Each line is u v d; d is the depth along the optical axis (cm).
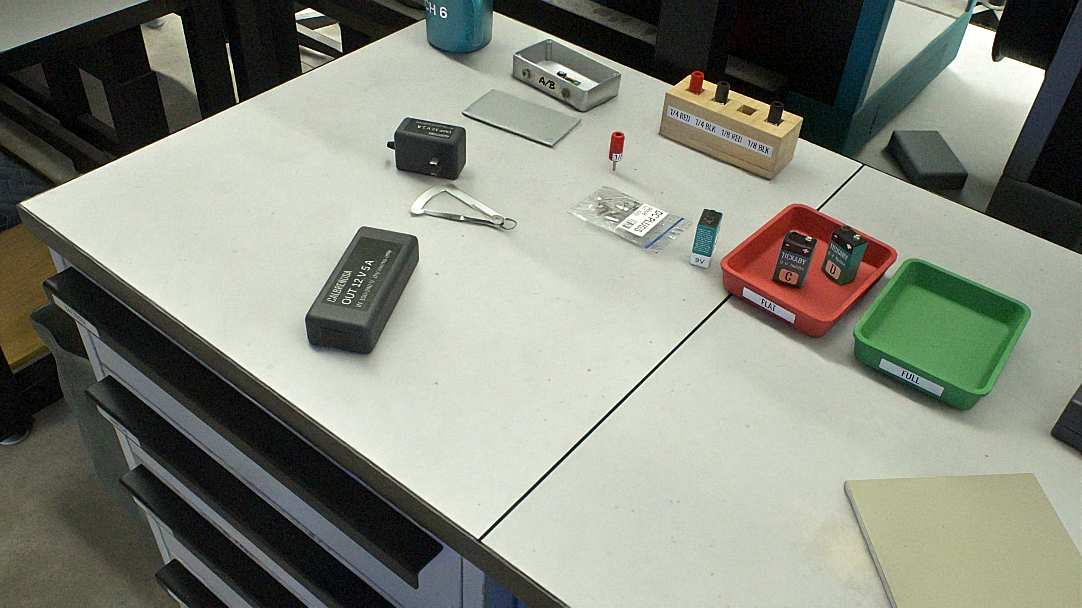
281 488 84.9
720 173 97.3
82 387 147.6
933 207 94.9
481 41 108.9
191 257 83.1
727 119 96.1
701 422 72.2
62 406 189.3
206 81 165.5
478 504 65.6
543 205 91.6
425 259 84.7
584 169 96.5
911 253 89.2
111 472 162.0
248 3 163.0
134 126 169.8
